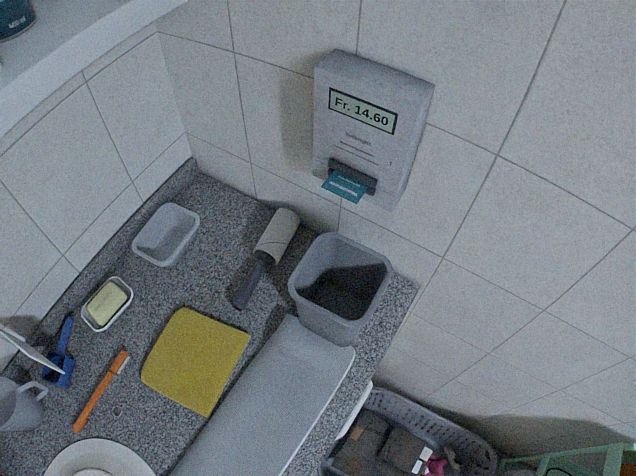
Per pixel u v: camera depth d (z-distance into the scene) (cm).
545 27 30.2
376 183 51.4
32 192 53.1
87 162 61.4
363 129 46.2
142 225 78.9
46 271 62.3
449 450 126.1
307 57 49.5
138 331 68.1
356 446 128.1
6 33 27.9
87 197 65.0
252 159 75.4
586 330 57.2
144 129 70.5
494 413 106.0
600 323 53.9
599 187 38.7
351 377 64.7
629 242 40.8
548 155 40.4
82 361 64.2
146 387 62.5
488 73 37.6
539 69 33.7
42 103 47.7
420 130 45.5
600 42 27.9
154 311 70.3
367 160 49.8
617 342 54.3
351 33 43.2
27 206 53.2
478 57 36.9
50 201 57.3
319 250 63.1
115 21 30.6
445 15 35.3
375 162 49.3
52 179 55.9
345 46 45.1
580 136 36.1
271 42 50.6
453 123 45.1
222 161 82.3
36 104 27.7
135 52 59.0
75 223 64.8
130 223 76.1
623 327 51.2
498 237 54.7
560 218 45.5
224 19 51.3
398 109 41.1
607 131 33.6
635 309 47.2
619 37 26.6
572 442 92.9
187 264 75.8
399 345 104.3
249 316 70.4
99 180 65.9
